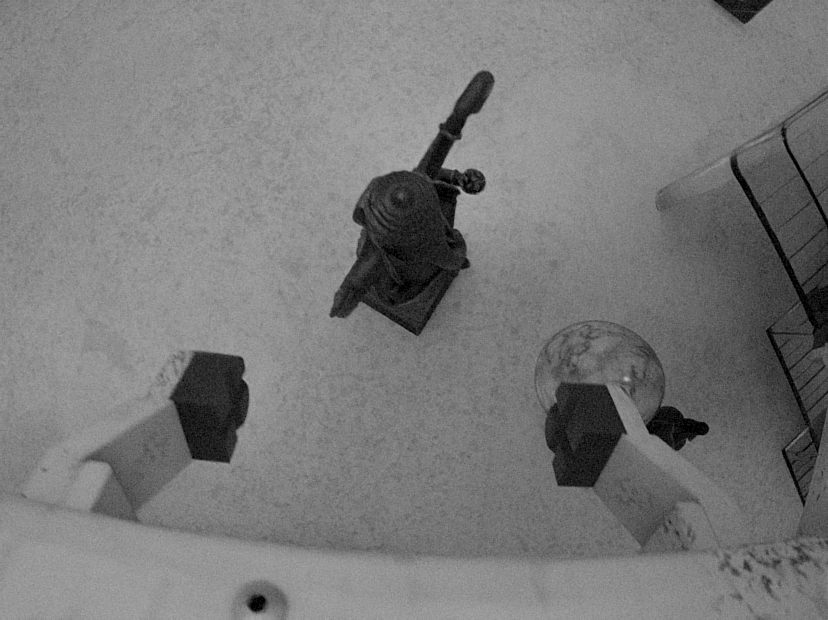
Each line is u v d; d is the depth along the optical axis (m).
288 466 0.243
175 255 0.243
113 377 0.241
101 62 0.244
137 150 0.244
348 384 0.245
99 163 0.243
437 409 0.246
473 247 0.248
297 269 0.245
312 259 0.245
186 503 0.241
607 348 0.172
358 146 0.247
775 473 0.251
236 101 0.246
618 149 0.251
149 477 0.082
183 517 0.241
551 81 0.251
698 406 0.250
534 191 0.249
